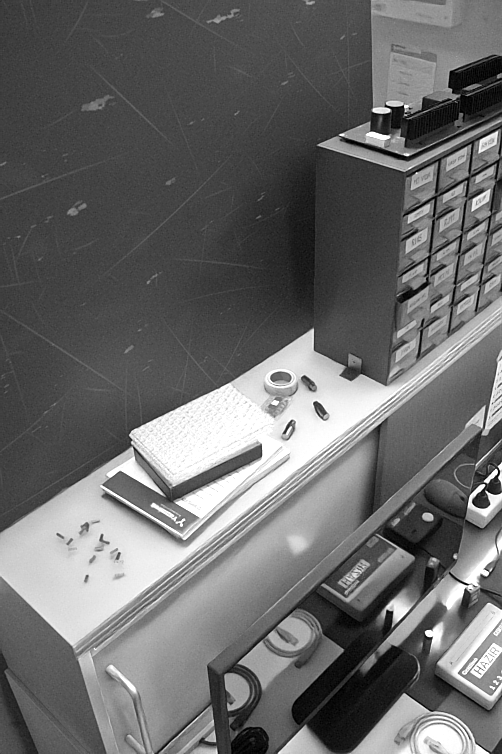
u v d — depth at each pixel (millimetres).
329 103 1232
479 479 1719
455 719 1274
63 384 1034
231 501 1073
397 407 1294
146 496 1057
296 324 1358
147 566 988
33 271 944
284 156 1197
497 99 1193
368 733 1258
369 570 1141
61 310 993
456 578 1504
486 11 1933
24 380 987
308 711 1195
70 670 974
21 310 950
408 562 1251
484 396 1592
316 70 1185
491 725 1267
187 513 1030
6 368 961
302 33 1138
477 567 1528
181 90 1014
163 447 1086
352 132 1146
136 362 1116
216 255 1162
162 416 1191
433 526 1270
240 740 1049
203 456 1078
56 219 943
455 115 1135
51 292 973
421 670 1354
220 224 1147
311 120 1215
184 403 1217
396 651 1373
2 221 892
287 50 1127
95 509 1068
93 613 933
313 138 1232
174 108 1016
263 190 1189
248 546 1171
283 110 1163
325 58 1191
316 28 1155
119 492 1064
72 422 1066
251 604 1254
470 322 1400
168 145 1029
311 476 1170
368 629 1241
